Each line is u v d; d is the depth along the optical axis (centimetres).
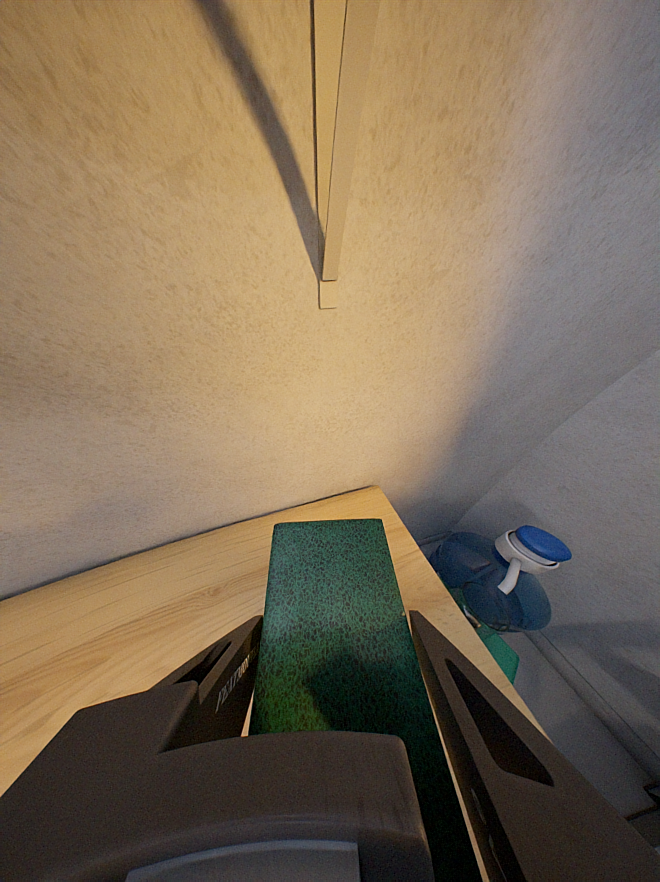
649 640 62.7
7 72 15.5
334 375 31.1
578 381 50.6
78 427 26.4
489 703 7.1
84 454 28.7
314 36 16.5
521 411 52.8
